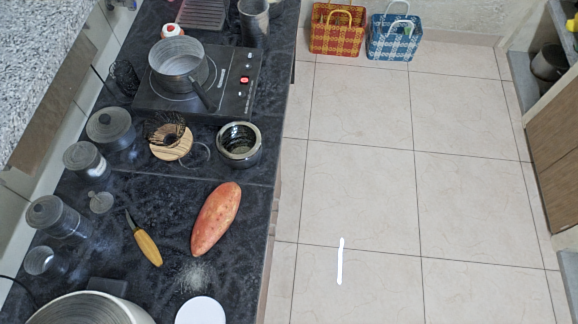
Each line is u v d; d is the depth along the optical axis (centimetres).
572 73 172.7
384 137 204.0
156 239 88.1
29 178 84.4
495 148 202.0
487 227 179.2
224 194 85.1
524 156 199.8
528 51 234.7
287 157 196.5
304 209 182.0
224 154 92.7
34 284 82.3
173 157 96.9
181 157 99.4
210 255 86.5
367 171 193.3
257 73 106.6
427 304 161.1
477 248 173.9
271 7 122.3
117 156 99.1
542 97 194.0
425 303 161.2
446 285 165.2
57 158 93.6
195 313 73.3
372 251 172.3
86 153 87.9
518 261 171.1
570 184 164.9
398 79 225.3
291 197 185.1
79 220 82.6
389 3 215.3
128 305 67.8
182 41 104.2
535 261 171.3
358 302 161.0
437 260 170.8
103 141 93.5
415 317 158.3
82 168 86.3
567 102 172.2
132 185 95.0
